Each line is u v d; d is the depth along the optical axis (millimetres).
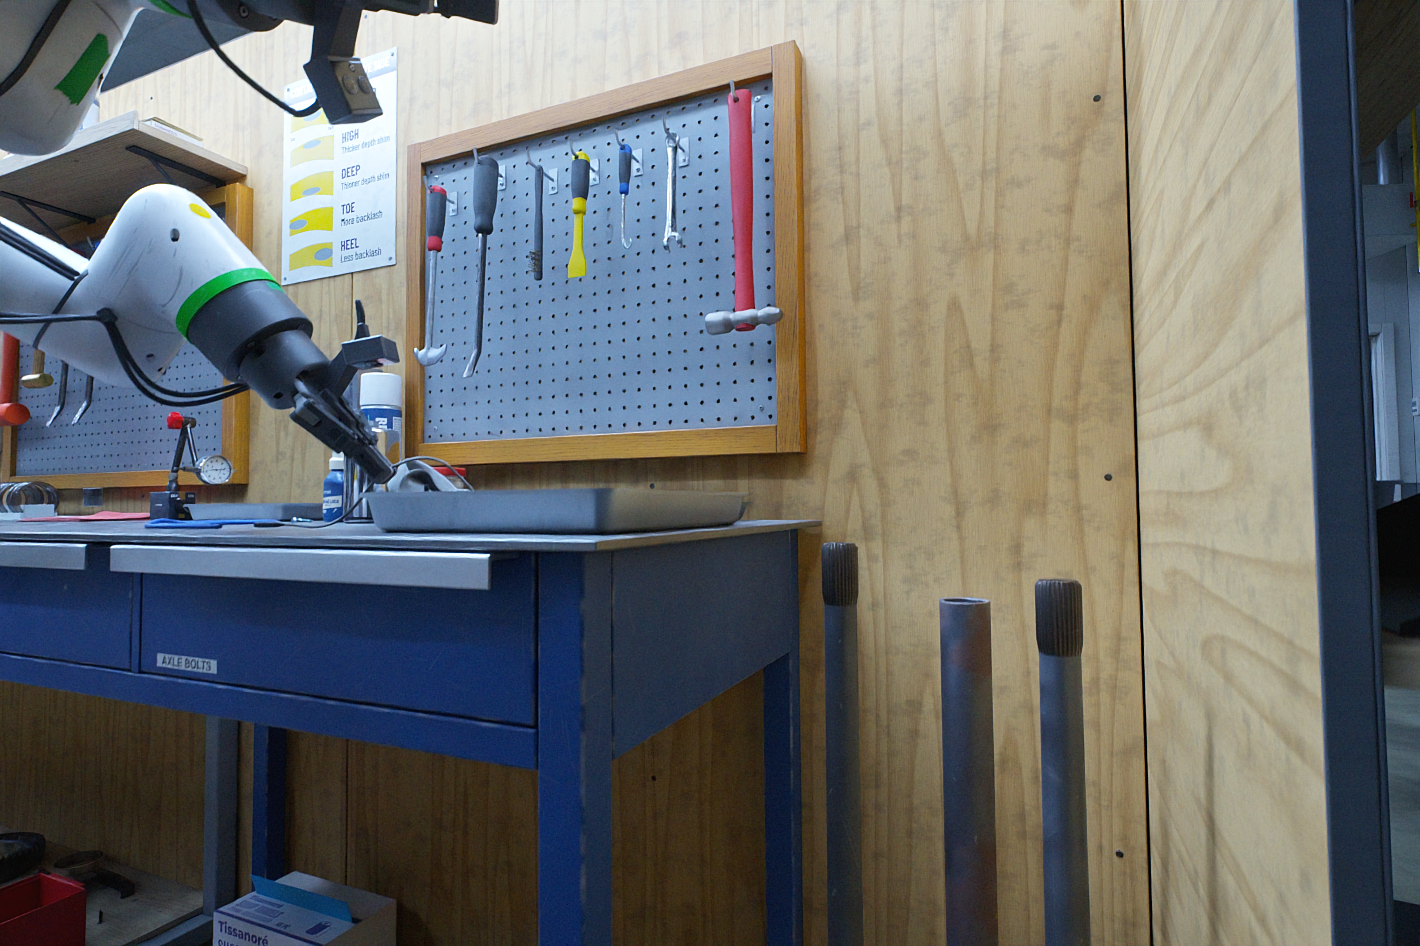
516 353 1179
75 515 1712
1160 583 717
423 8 471
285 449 1427
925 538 936
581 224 1081
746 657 800
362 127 1366
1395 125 707
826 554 669
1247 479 420
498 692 540
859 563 969
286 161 1449
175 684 694
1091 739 853
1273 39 358
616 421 1100
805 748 990
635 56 1133
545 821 520
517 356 1178
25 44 484
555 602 522
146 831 1566
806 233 1013
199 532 693
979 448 913
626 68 1139
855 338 980
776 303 990
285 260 1441
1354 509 315
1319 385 321
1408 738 2820
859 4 993
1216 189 471
